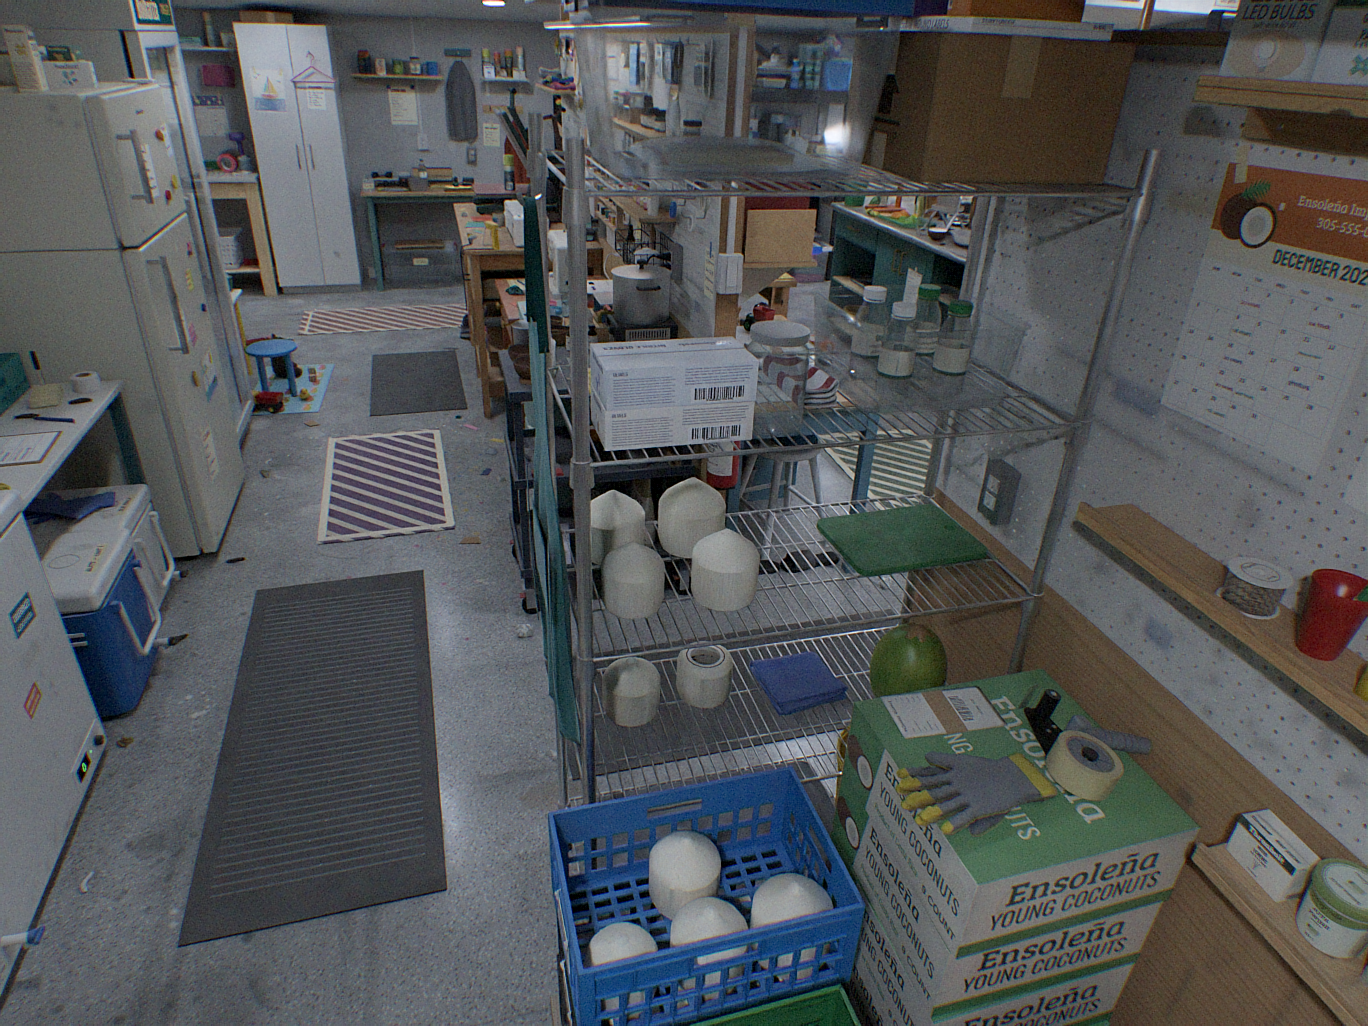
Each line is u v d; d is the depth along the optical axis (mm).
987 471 1779
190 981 1878
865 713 1524
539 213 1480
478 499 3894
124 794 2329
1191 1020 1420
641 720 1826
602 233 4339
